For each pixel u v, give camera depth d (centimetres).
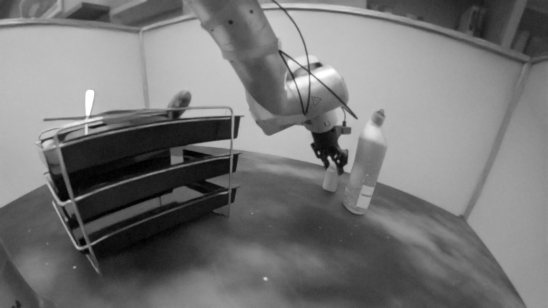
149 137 28.7
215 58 77.7
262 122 39.3
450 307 27.2
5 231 52.3
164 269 36.7
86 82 74.6
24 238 47.8
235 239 42.6
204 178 39.9
